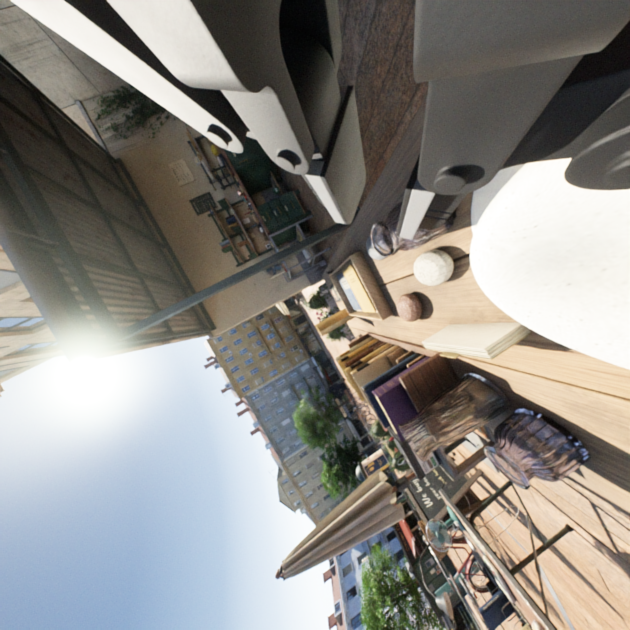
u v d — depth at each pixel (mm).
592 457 242
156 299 2346
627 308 89
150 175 3258
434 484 2218
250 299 3369
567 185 83
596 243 93
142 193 3231
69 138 2381
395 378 450
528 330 233
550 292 110
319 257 3530
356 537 1600
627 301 89
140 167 3244
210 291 1512
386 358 593
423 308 407
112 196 2615
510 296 127
